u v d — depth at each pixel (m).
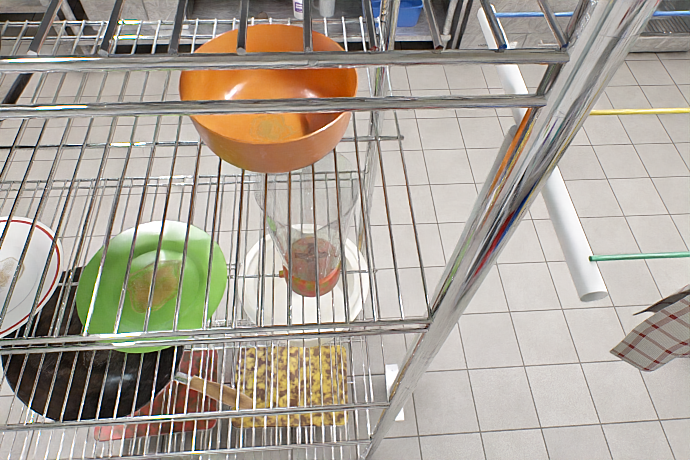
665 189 2.060
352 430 1.489
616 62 0.173
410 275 1.792
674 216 1.983
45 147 0.496
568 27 0.175
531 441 1.489
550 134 0.204
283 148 0.411
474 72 2.440
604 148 2.180
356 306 0.963
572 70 0.178
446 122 2.238
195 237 0.788
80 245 0.429
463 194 2.009
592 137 2.216
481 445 1.478
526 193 0.238
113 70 0.169
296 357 1.415
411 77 2.403
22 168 2.007
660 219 1.972
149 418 0.653
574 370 1.616
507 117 2.269
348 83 0.479
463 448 1.471
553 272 1.819
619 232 1.930
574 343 1.668
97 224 1.869
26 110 0.182
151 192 1.961
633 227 1.946
